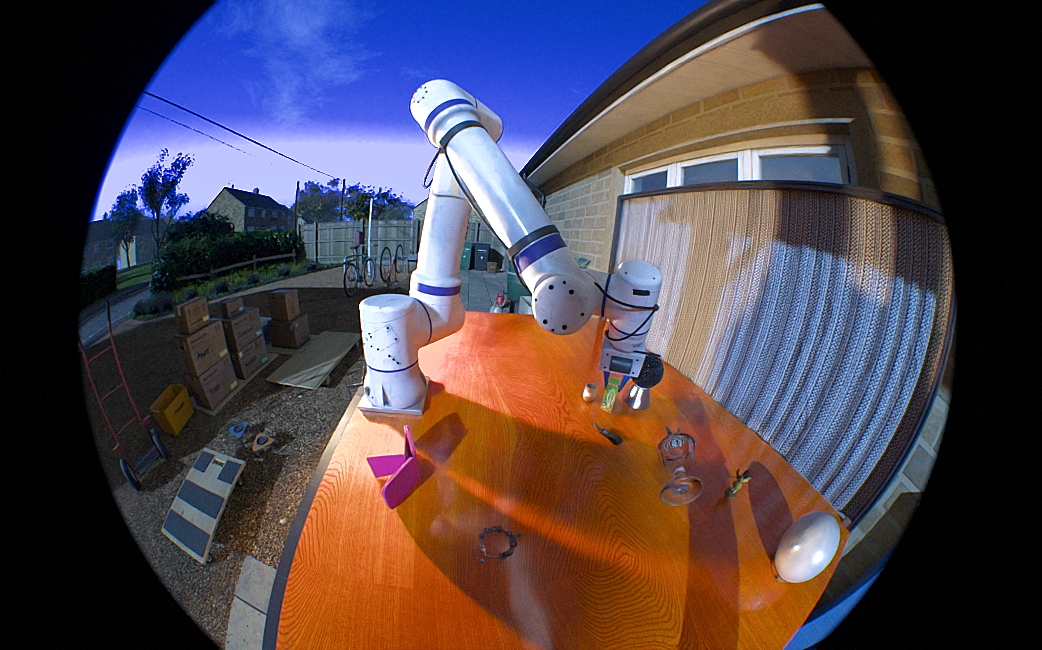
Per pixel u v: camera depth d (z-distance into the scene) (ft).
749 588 0.467
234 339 4.431
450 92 1.298
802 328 1.531
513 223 1.334
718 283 2.764
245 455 2.795
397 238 30.049
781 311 1.817
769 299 1.963
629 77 3.241
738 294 2.442
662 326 3.947
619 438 1.998
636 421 2.321
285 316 6.933
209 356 3.304
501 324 4.755
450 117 1.318
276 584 0.379
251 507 1.929
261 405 4.327
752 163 2.530
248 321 5.103
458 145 1.347
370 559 0.825
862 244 0.673
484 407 2.389
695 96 2.850
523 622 0.640
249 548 1.233
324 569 0.641
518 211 1.320
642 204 4.373
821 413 1.135
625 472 1.686
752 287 2.212
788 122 1.370
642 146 5.137
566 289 1.269
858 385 0.751
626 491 1.503
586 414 2.417
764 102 1.605
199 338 2.939
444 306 2.391
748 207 2.118
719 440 1.941
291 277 19.750
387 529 1.049
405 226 29.752
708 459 1.716
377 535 0.988
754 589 0.437
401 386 2.087
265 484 2.522
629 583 0.818
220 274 15.749
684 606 0.567
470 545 1.074
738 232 2.365
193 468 1.385
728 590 0.538
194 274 11.577
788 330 1.697
